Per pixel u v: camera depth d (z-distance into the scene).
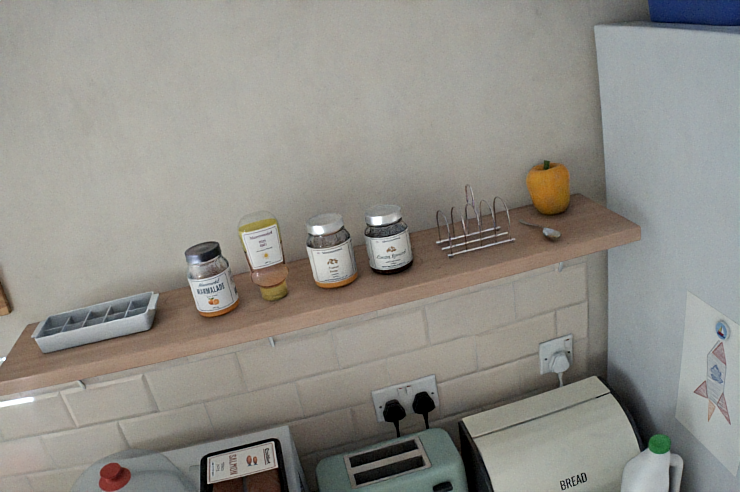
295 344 1.211
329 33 1.030
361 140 1.108
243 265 1.141
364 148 1.114
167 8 0.957
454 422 1.364
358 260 1.102
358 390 1.279
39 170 0.997
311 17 1.014
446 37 1.074
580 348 1.370
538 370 1.364
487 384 1.346
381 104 1.093
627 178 1.118
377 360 1.266
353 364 1.255
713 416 0.965
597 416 1.185
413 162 1.143
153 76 0.991
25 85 0.941
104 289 1.098
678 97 0.894
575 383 1.288
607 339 1.390
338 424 1.299
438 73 1.094
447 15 1.060
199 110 1.028
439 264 1.024
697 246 0.938
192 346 0.922
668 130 0.946
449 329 1.274
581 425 1.174
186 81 1.006
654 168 1.017
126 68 0.975
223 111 1.038
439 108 1.117
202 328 0.949
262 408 1.247
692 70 0.838
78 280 1.081
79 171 1.015
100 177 1.028
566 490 1.108
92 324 0.991
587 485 1.114
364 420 1.309
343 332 1.224
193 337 0.925
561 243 1.015
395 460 1.152
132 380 1.164
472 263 1.005
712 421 0.970
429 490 1.111
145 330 0.972
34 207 1.017
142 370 1.162
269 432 1.176
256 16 0.994
